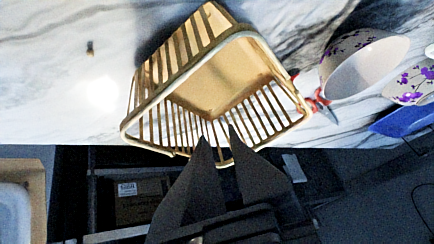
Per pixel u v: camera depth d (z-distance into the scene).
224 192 1.311
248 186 0.097
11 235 0.111
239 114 0.309
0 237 0.132
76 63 0.209
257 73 0.285
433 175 1.454
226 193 1.314
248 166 0.109
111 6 0.177
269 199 0.087
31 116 0.245
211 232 0.087
